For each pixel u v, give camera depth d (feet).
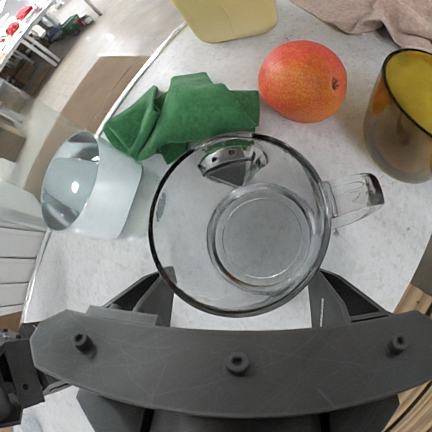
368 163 0.534
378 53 0.559
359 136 0.554
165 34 5.614
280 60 0.434
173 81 0.707
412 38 0.471
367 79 0.565
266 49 0.721
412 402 0.923
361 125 0.556
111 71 1.909
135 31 6.384
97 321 0.167
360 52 0.586
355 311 0.294
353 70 0.587
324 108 0.458
